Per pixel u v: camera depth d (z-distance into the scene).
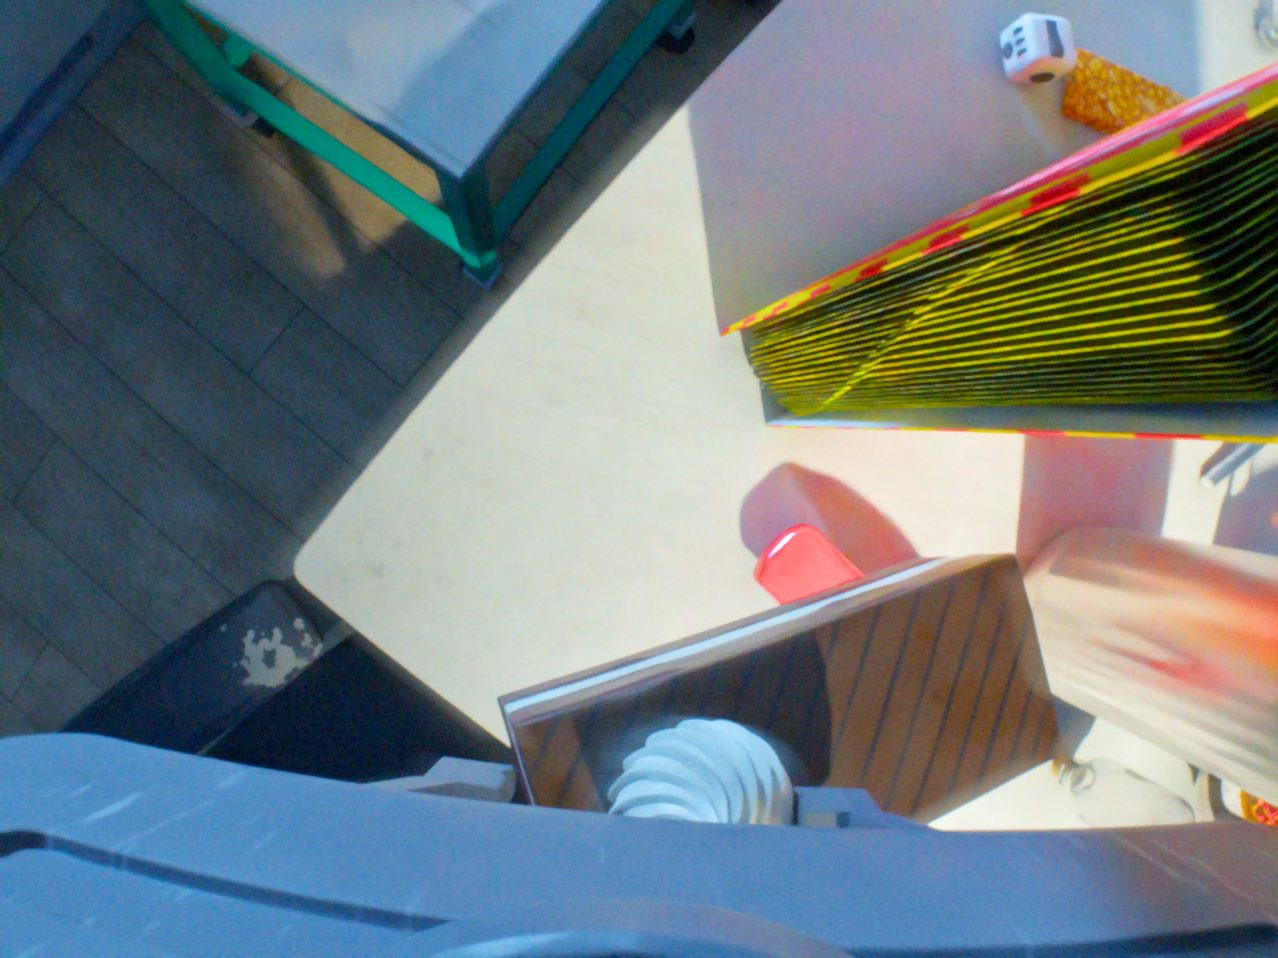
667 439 0.419
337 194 1.083
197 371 1.066
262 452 1.086
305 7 0.545
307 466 1.097
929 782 0.171
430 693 0.645
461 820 0.102
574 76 1.122
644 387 0.416
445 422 0.402
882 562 0.439
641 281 0.413
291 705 0.634
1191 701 0.307
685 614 0.425
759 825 0.110
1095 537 0.424
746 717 0.163
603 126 1.132
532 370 0.407
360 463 1.107
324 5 0.547
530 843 0.097
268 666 0.421
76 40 0.868
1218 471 0.462
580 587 0.416
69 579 1.051
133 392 1.054
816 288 0.292
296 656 0.427
